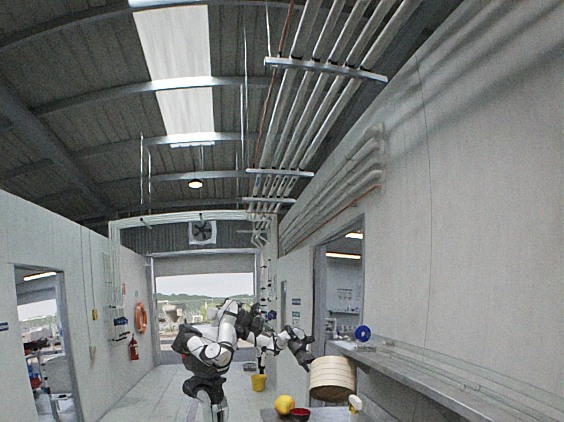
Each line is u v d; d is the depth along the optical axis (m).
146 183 4.874
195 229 6.539
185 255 6.714
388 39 0.613
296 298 2.997
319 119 1.402
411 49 1.591
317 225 2.380
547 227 0.466
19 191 4.203
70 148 3.402
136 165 4.363
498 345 0.741
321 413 1.772
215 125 3.448
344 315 7.351
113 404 4.760
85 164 3.978
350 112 2.838
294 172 2.240
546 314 0.543
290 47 1.888
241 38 1.773
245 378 6.226
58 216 2.663
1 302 1.885
